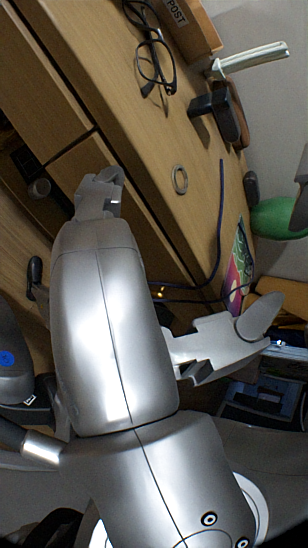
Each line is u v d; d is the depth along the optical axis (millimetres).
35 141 217
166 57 201
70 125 165
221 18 267
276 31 225
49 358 807
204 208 249
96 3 121
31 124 194
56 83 134
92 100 141
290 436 78
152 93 176
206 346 67
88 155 185
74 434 143
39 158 243
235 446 91
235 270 358
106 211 99
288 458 51
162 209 199
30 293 743
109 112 142
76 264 61
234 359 61
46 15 92
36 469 444
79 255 64
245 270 432
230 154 358
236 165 388
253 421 2711
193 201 226
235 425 126
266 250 687
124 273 62
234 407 3290
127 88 150
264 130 401
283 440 76
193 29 197
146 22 163
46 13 91
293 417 2155
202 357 62
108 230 76
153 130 174
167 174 188
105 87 133
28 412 145
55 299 54
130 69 153
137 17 163
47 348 809
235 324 76
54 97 147
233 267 345
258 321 76
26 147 633
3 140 449
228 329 73
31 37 111
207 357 62
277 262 694
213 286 275
